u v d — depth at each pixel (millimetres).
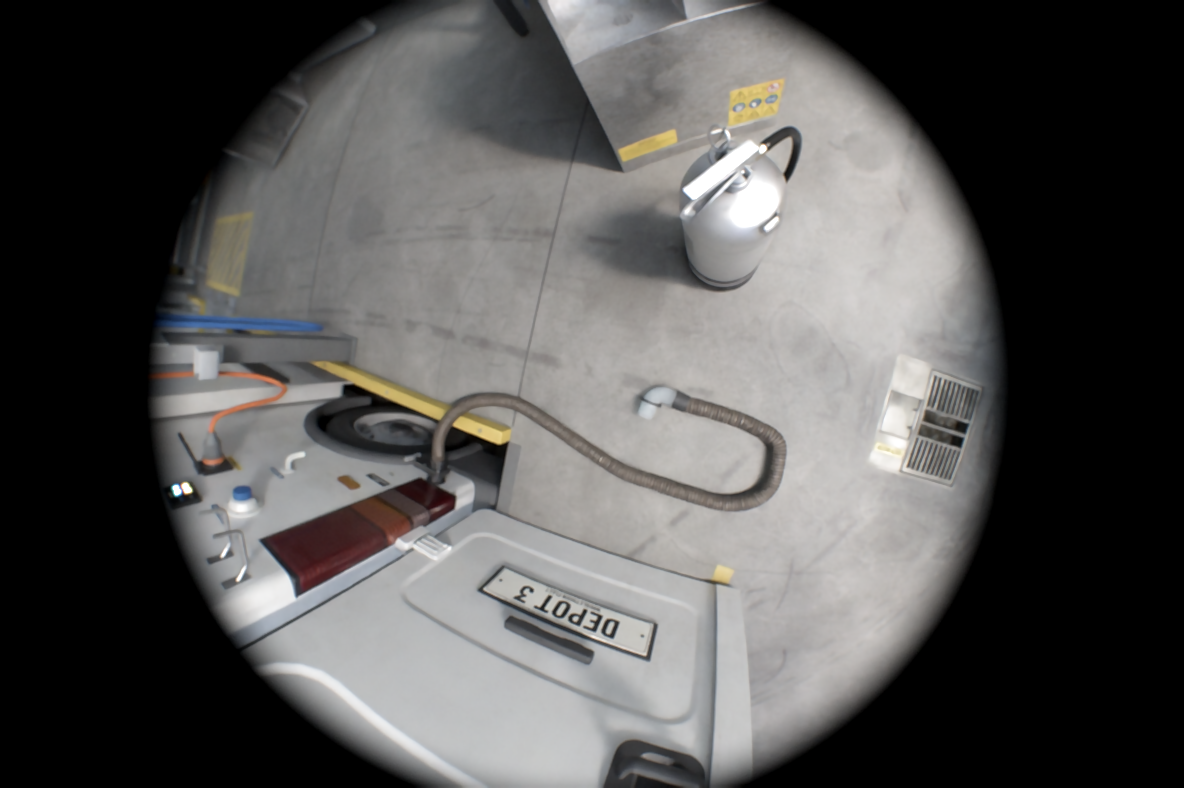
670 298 881
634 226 898
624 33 466
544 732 419
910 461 690
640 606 768
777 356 799
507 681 508
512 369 1062
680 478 906
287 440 1070
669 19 436
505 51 994
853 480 746
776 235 773
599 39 484
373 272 1265
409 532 872
